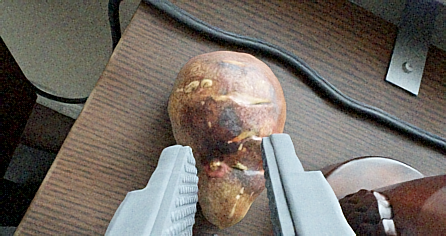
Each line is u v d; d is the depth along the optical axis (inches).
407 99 10.17
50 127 40.48
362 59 10.15
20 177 37.90
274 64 9.52
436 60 10.70
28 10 22.13
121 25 19.54
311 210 3.94
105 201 7.87
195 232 8.13
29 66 32.10
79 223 7.67
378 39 10.42
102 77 8.48
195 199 6.18
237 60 7.41
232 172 7.27
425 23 10.83
